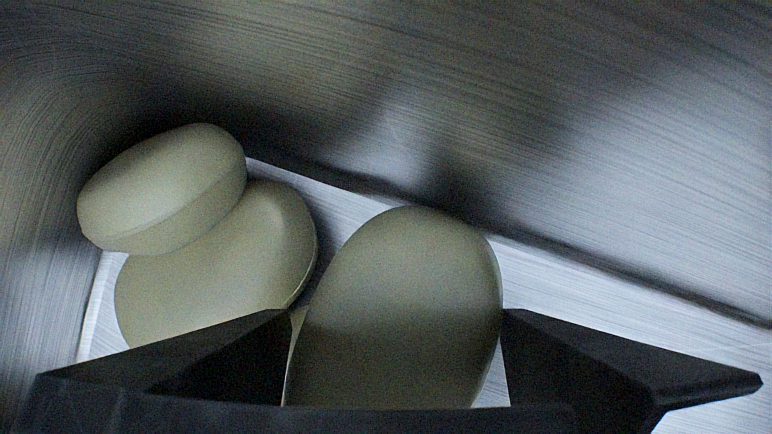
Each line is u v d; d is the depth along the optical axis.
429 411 0.052
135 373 0.066
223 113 0.164
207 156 0.144
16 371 0.168
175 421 0.050
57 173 0.169
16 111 0.137
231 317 0.165
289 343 0.153
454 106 0.085
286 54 0.088
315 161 0.196
